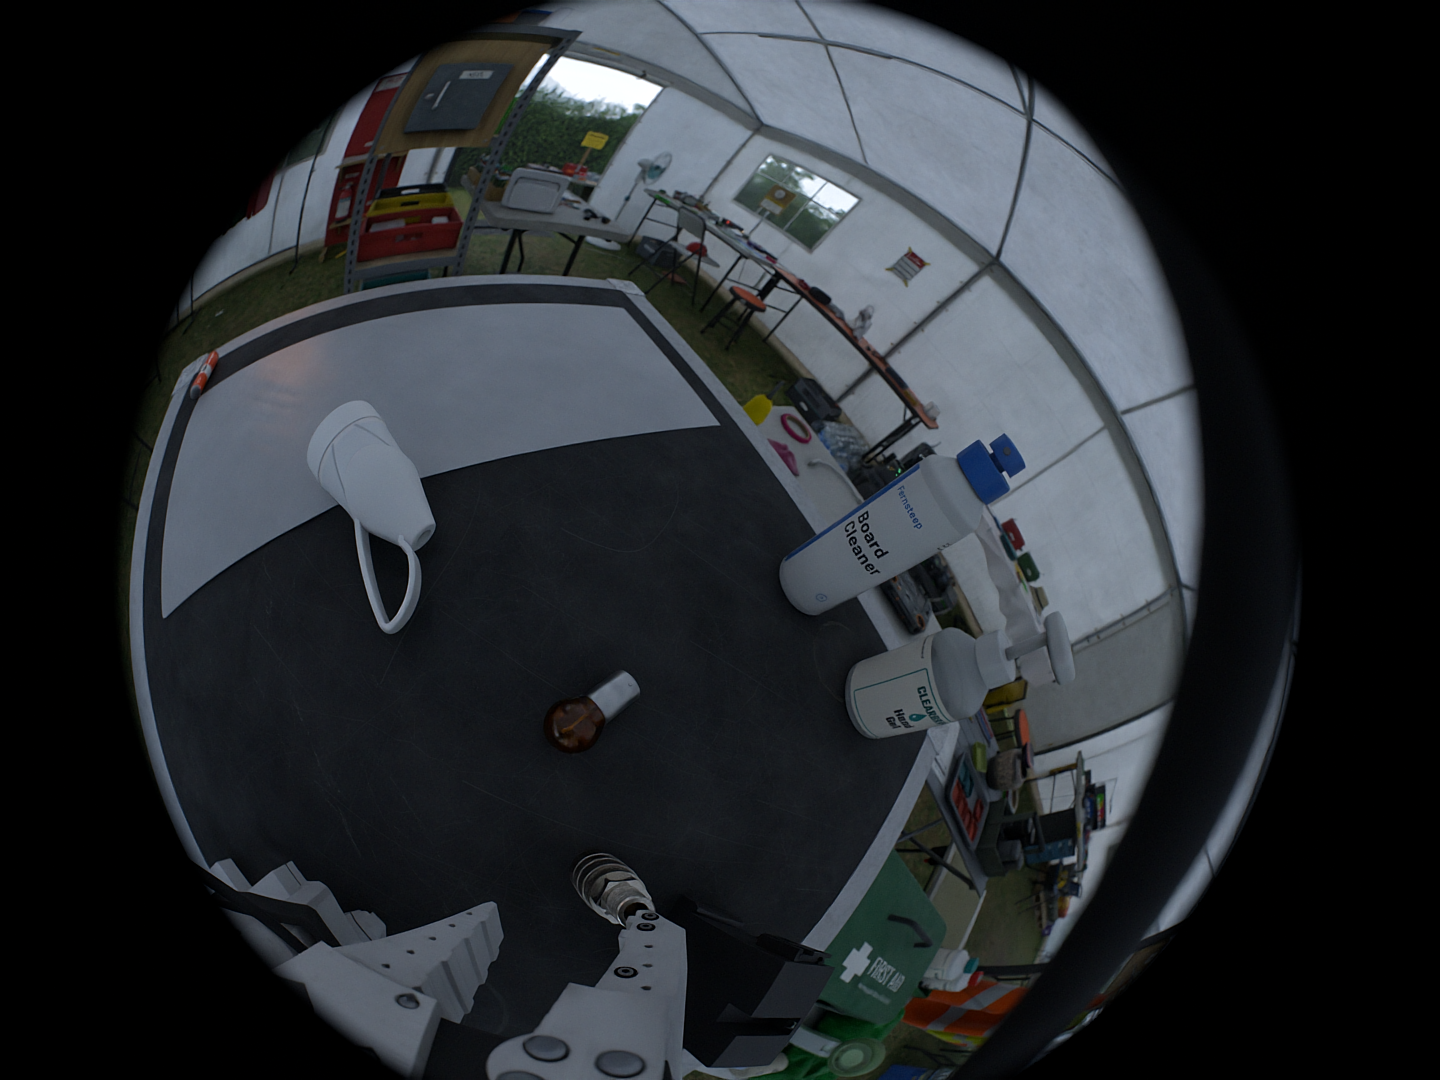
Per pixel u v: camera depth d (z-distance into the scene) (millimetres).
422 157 794
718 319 2598
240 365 69
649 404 262
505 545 161
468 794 106
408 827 85
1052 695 2303
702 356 2335
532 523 174
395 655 113
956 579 2796
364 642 106
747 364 2654
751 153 2133
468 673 129
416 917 64
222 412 61
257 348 81
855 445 2490
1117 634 1733
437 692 118
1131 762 1560
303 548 99
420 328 176
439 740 110
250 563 75
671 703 172
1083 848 1499
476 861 94
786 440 874
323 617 97
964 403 2248
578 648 160
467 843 96
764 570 247
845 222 2114
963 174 954
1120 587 1665
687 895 127
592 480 205
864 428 2928
